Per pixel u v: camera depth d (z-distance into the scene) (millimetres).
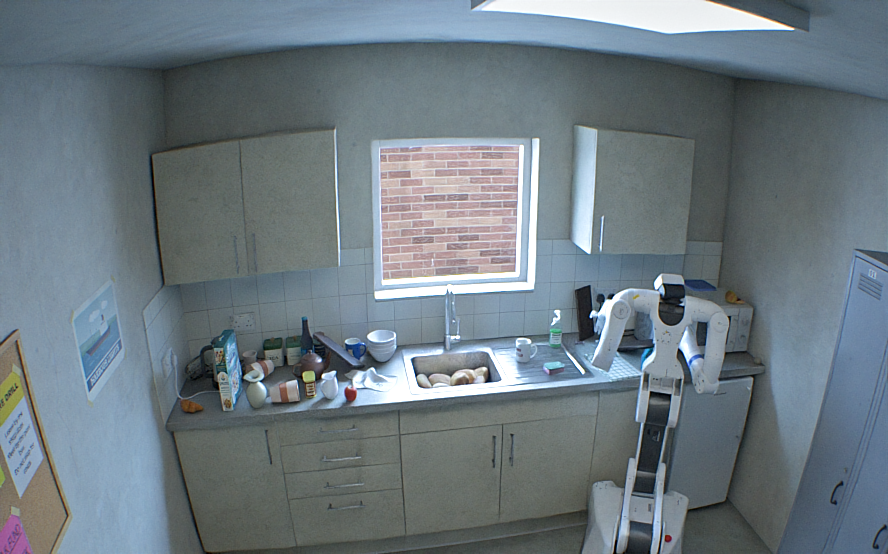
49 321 1373
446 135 2843
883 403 1816
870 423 1894
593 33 1975
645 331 3268
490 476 3039
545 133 2945
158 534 2217
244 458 2681
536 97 2853
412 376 2920
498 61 2733
